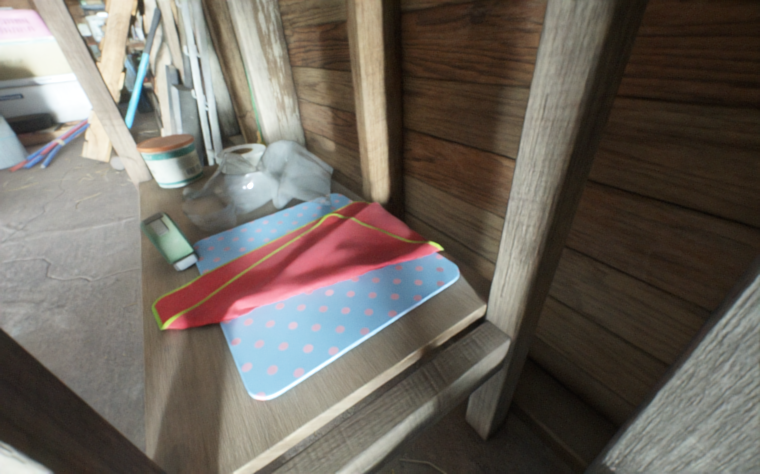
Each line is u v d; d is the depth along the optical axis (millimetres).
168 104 2063
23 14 2388
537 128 243
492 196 507
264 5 888
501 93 432
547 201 258
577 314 457
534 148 251
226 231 555
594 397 485
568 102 218
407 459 485
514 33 386
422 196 668
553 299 483
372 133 599
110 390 621
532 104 239
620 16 186
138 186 811
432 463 478
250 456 255
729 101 261
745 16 239
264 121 913
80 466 129
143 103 3305
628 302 390
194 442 267
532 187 265
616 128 336
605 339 433
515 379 427
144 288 444
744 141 264
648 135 315
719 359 166
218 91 1931
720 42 253
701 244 310
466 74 465
